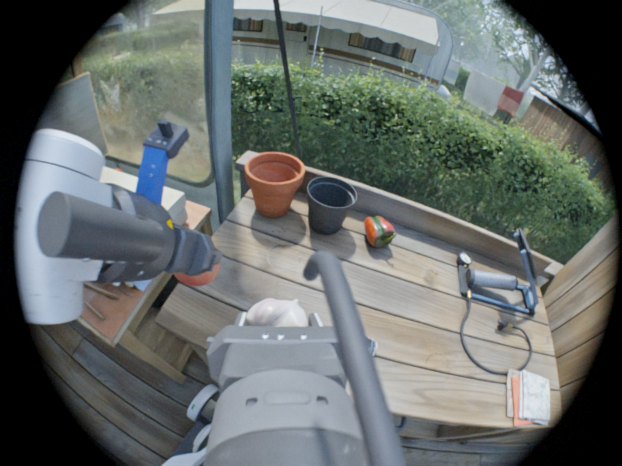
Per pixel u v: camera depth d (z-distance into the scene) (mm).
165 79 2757
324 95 2779
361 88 2373
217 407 117
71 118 636
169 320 470
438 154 2875
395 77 4376
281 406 100
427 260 704
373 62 4286
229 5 457
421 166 2888
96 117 752
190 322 478
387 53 4058
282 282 584
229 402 111
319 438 85
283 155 693
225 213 947
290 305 261
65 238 85
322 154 2834
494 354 523
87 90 651
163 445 832
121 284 635
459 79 7839
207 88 668
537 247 2919
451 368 492
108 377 961
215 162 745
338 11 2815
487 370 488
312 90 2646
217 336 194
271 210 683
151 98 3365
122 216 131
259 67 2730
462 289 635
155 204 221
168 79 2970
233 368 149
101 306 574
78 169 114
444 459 953
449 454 972
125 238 130
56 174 100
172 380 1059
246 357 163
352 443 89
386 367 483
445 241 774
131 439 799
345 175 3213
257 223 693
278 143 3153
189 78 2866
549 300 705
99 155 131
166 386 1030
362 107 2550
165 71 2710
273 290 566
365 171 3356
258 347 177
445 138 2681
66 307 111
